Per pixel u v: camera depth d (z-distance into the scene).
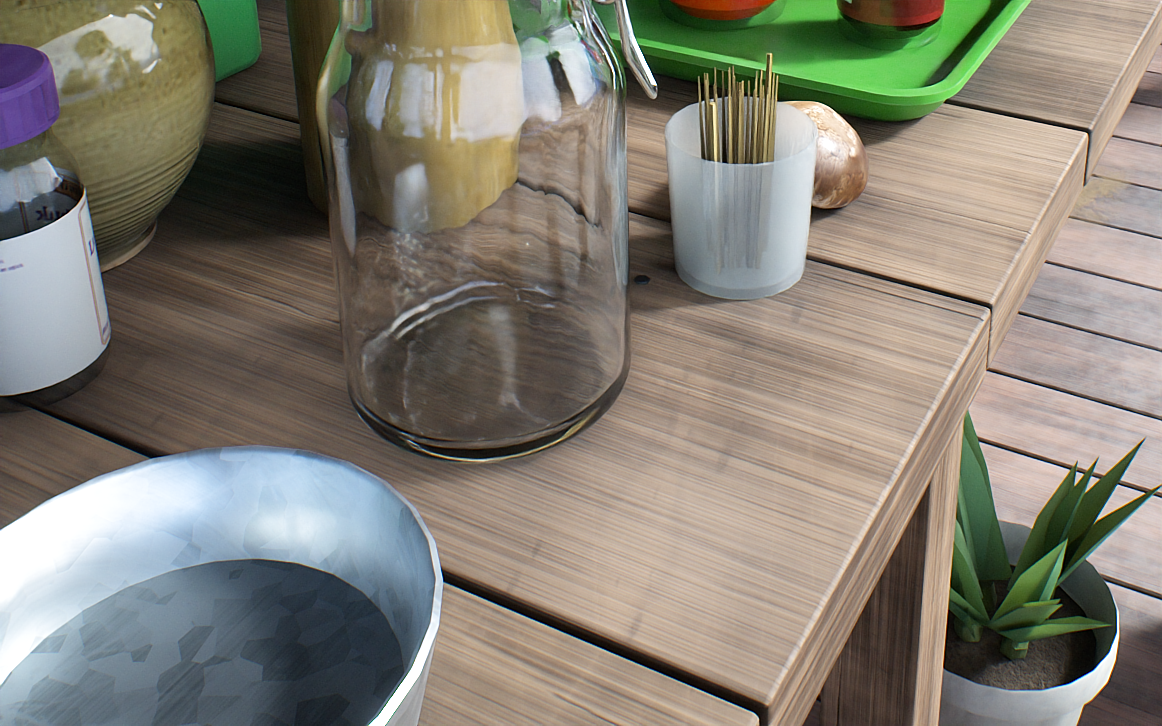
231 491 0.342
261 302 0.454
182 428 0.396
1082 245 1.876
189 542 0.341
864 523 0.361
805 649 0.326
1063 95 0.596
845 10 0.631
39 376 0.397
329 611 0.329
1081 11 0.684
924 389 0.412
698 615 0.333
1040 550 1.115
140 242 0.480
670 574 0.345
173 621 0.326
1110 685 1.214
